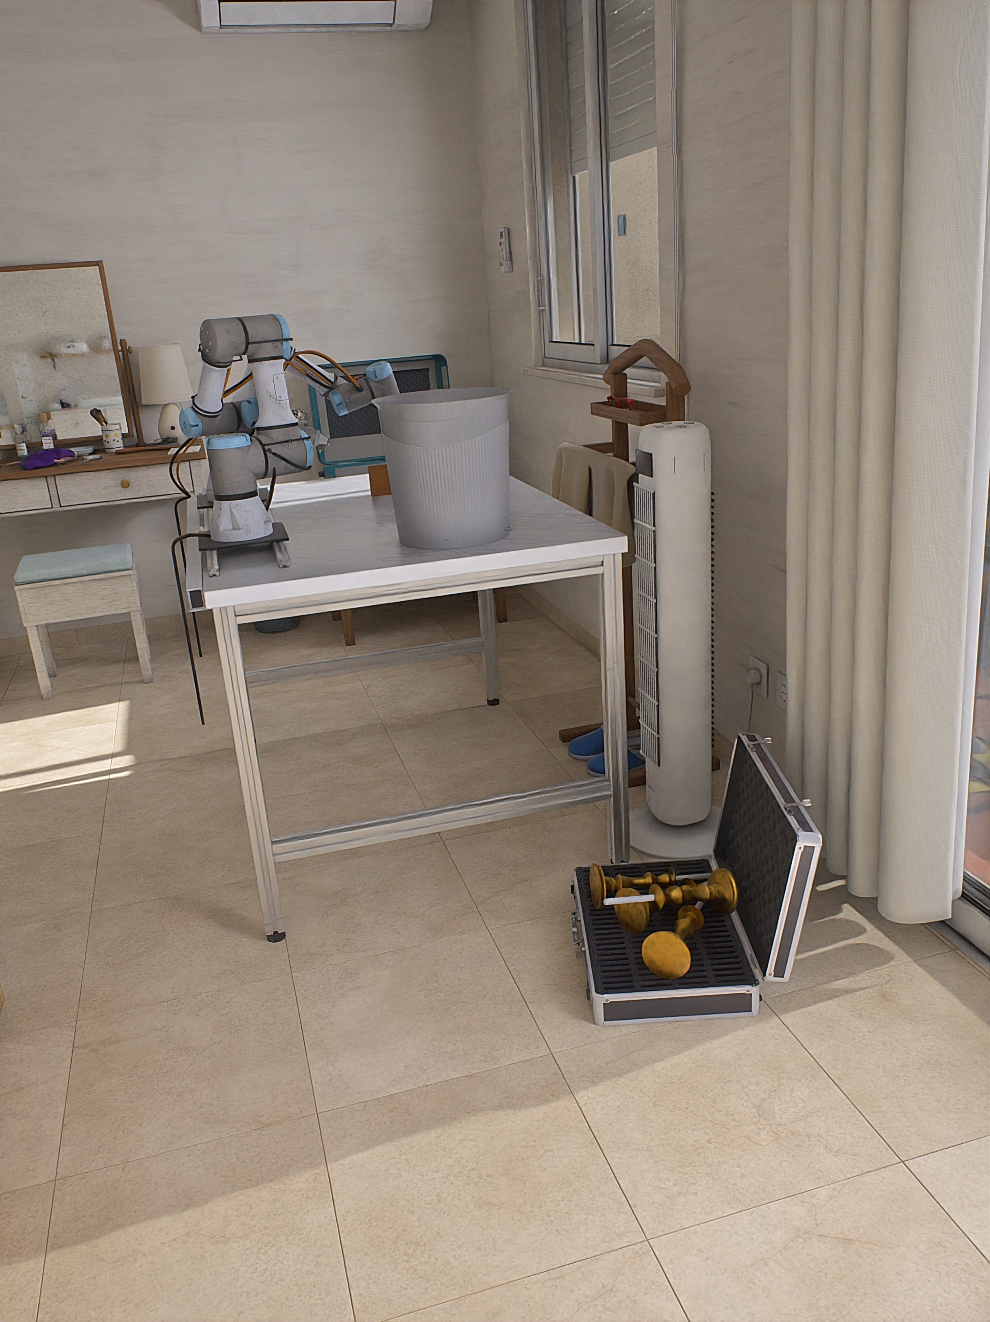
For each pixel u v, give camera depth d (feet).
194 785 9.631
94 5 11.936
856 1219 4.776
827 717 6.772
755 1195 4.938
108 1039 6.333
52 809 9.366
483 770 9.502
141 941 7.297
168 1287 4.693
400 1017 6.335
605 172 10.411
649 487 7.184
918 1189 4.905
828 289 5.905
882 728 6.259
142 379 12.715
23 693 12.352
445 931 7.153
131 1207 5.128
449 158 13.452
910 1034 5.887
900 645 5.819
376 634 13.550
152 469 12.239
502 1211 4.953
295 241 13.254
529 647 12.638
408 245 13.635
